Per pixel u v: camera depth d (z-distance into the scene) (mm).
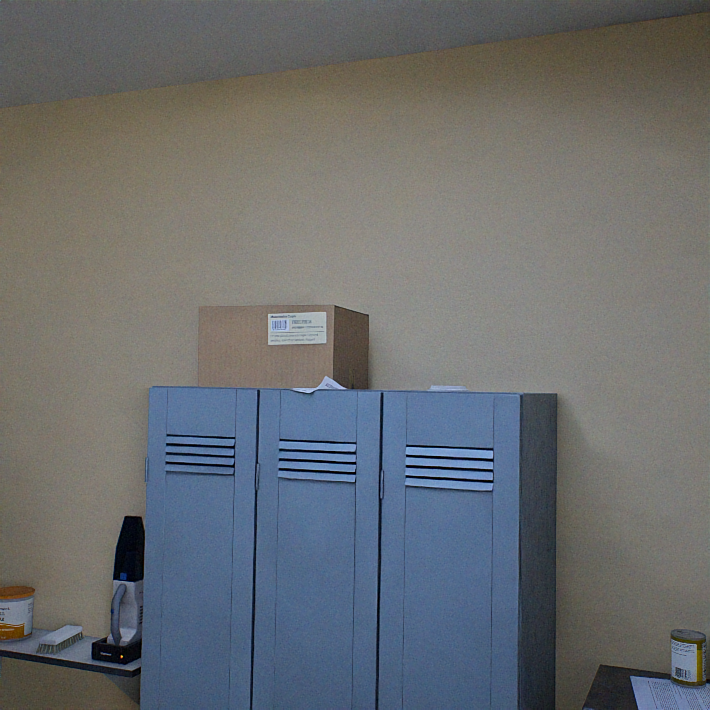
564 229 2204
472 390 2278
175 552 2070
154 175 2683
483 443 1798
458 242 2308
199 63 2479
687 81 2108
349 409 1915
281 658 1954
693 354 2078
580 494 2164
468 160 2306
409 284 2355
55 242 2818
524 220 2243
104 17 2184
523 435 1789
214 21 2193
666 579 2082
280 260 2507
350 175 2434
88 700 2699
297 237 2489
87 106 2790
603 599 2134
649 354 2115
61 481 2772
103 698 2678
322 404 1940
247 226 2552
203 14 2153
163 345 2647
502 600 1771
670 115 2119
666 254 2110
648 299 2121
